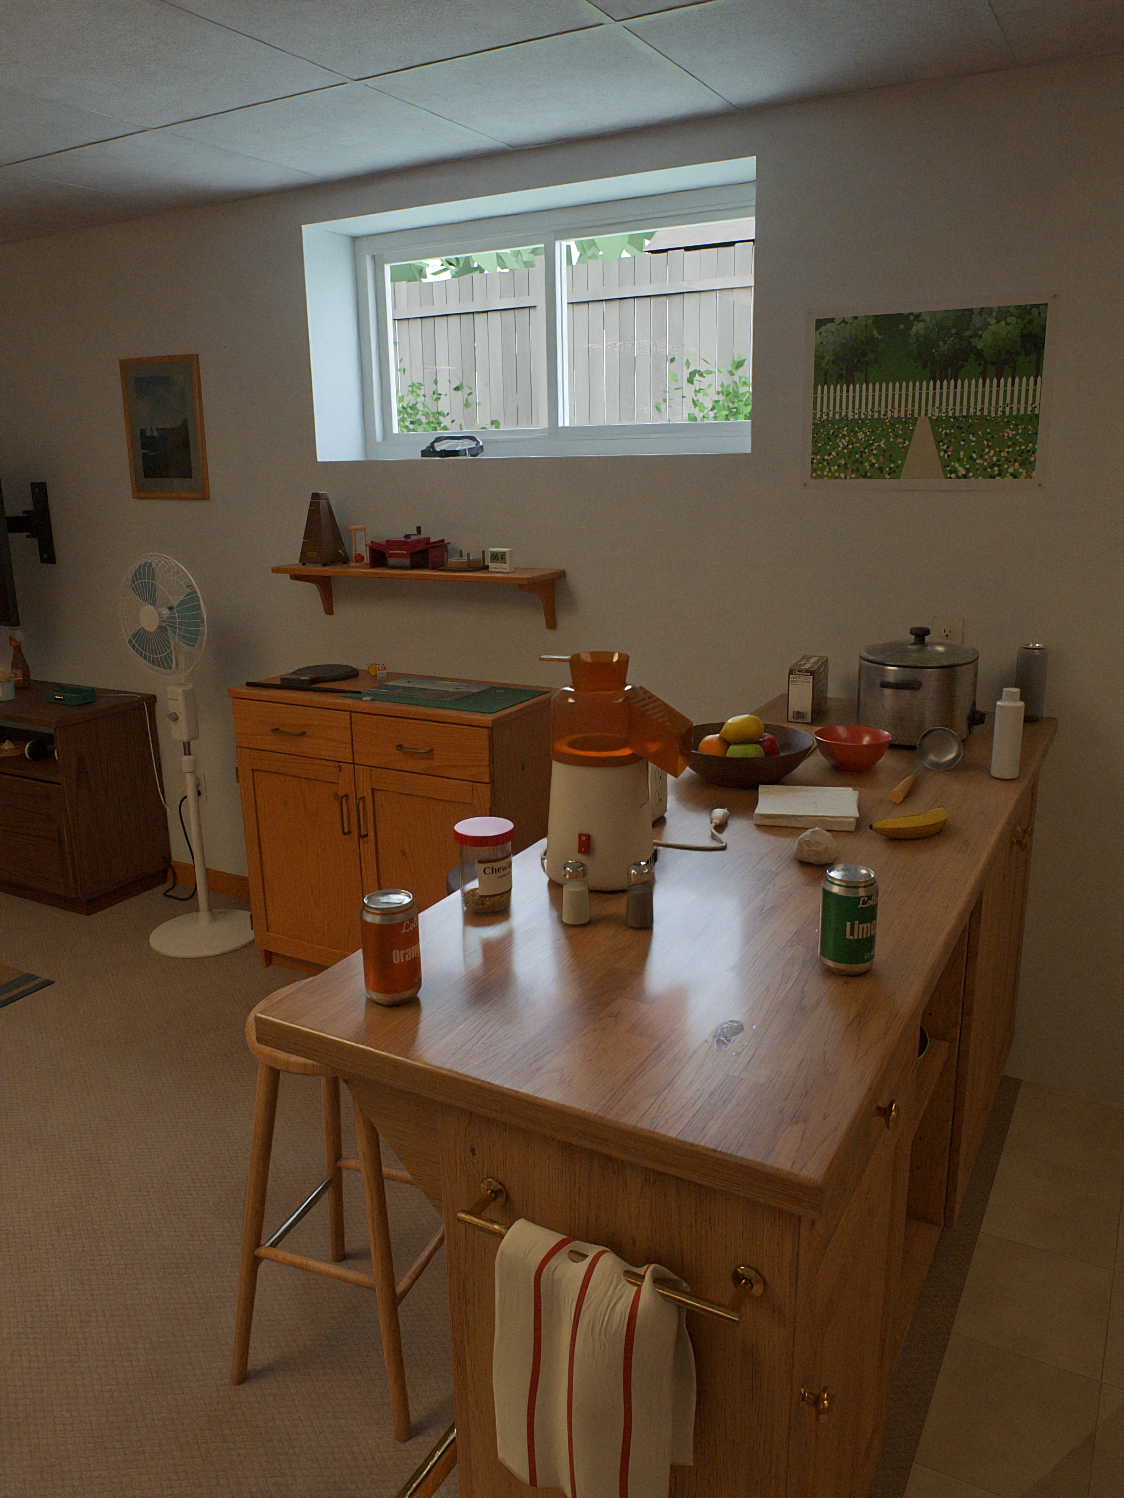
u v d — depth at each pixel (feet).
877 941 4.616
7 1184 8.026
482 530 10.459
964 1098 6.603
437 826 9.815
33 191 10.349
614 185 9.348
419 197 9.977
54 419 13.013
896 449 8.462
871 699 7.565
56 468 13.189
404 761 9.779
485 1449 4.152
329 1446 5.831
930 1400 6.034
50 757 13.150
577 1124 3.477
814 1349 3.781
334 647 11.685
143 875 13.370
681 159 8.757
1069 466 7.912
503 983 4.321
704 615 9.558
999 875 6.904
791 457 8.879
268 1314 6.761
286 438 11.362
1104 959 8.572
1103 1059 8.748
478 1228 3.629
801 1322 3.482
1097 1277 6.898
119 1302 6.871
